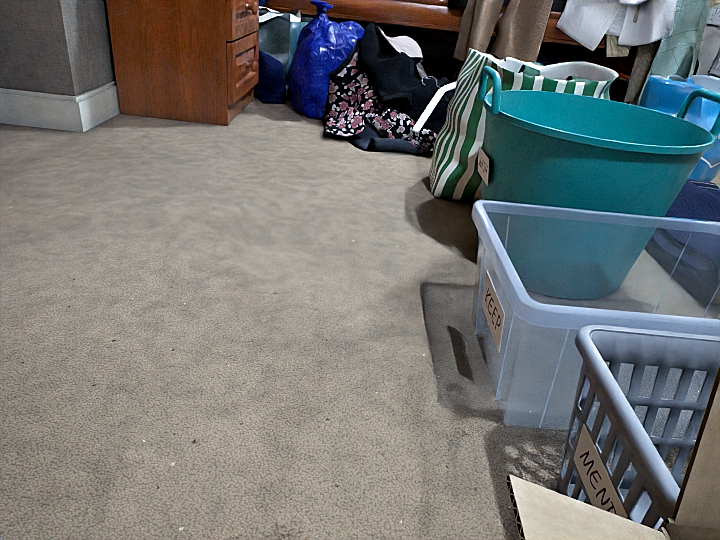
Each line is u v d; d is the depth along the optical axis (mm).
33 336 721
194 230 1043
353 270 967
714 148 1444
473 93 1201
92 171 1256
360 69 1781
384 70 1745
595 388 479
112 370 679
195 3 1532
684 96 1378
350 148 1626
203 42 1583
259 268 940
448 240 1120
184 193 1197
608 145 766
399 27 3461
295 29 1984
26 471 539
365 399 679
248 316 811
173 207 1126
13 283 825
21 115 1488
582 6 2113
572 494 530
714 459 272
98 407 623
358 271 966
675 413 548
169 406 635
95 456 563
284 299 862
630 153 772
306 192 1276
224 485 548
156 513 513
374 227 1140
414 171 1495
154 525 503
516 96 1062
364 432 630
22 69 1441
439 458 607
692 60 2121
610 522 270
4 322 740
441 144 1313
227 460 576
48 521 496
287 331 788
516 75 1110
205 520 512
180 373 687
